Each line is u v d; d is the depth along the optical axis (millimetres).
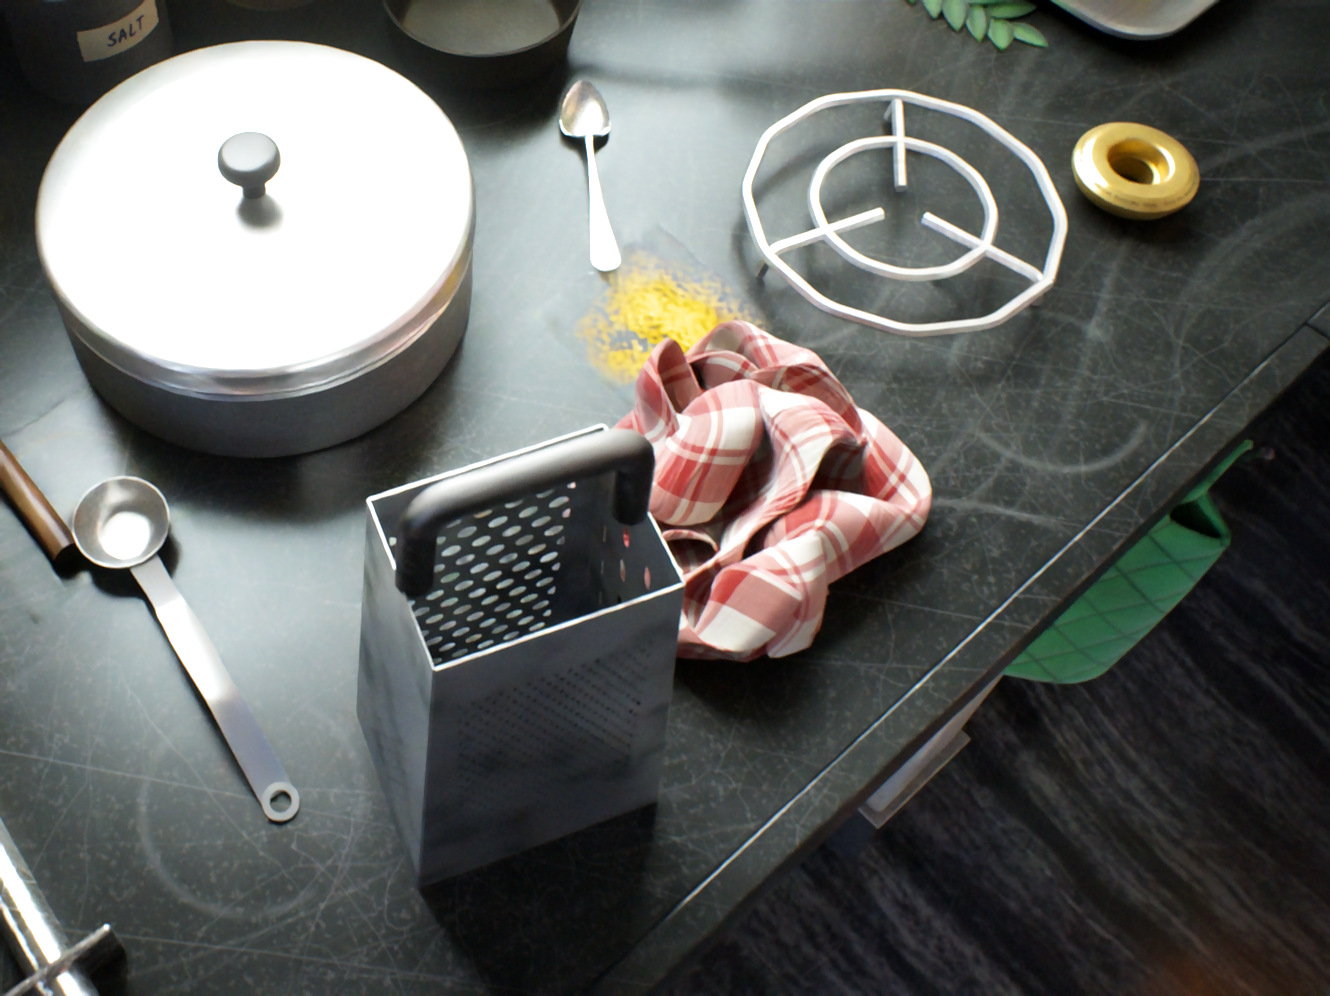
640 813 586
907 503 639
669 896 568
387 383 662
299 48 725
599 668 463
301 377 627
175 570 649
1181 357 700
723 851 577
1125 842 1387
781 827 581
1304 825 1392
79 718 613
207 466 678
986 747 1440
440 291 646
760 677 616
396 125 695
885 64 811
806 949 1340
